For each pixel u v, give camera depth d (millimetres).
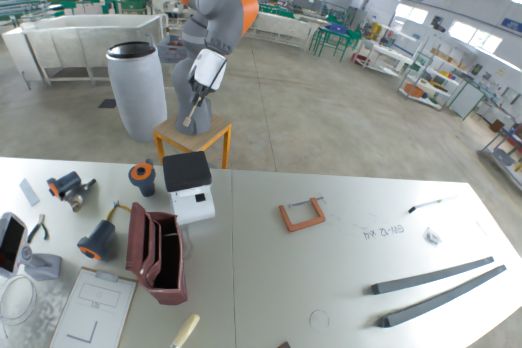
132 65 1421
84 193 721
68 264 537
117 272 571
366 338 574
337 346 549
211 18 497
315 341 553
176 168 620
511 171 3643
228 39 527
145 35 2390
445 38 7186
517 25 5603
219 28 506
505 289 765
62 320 427
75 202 647
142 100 1662
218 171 953
